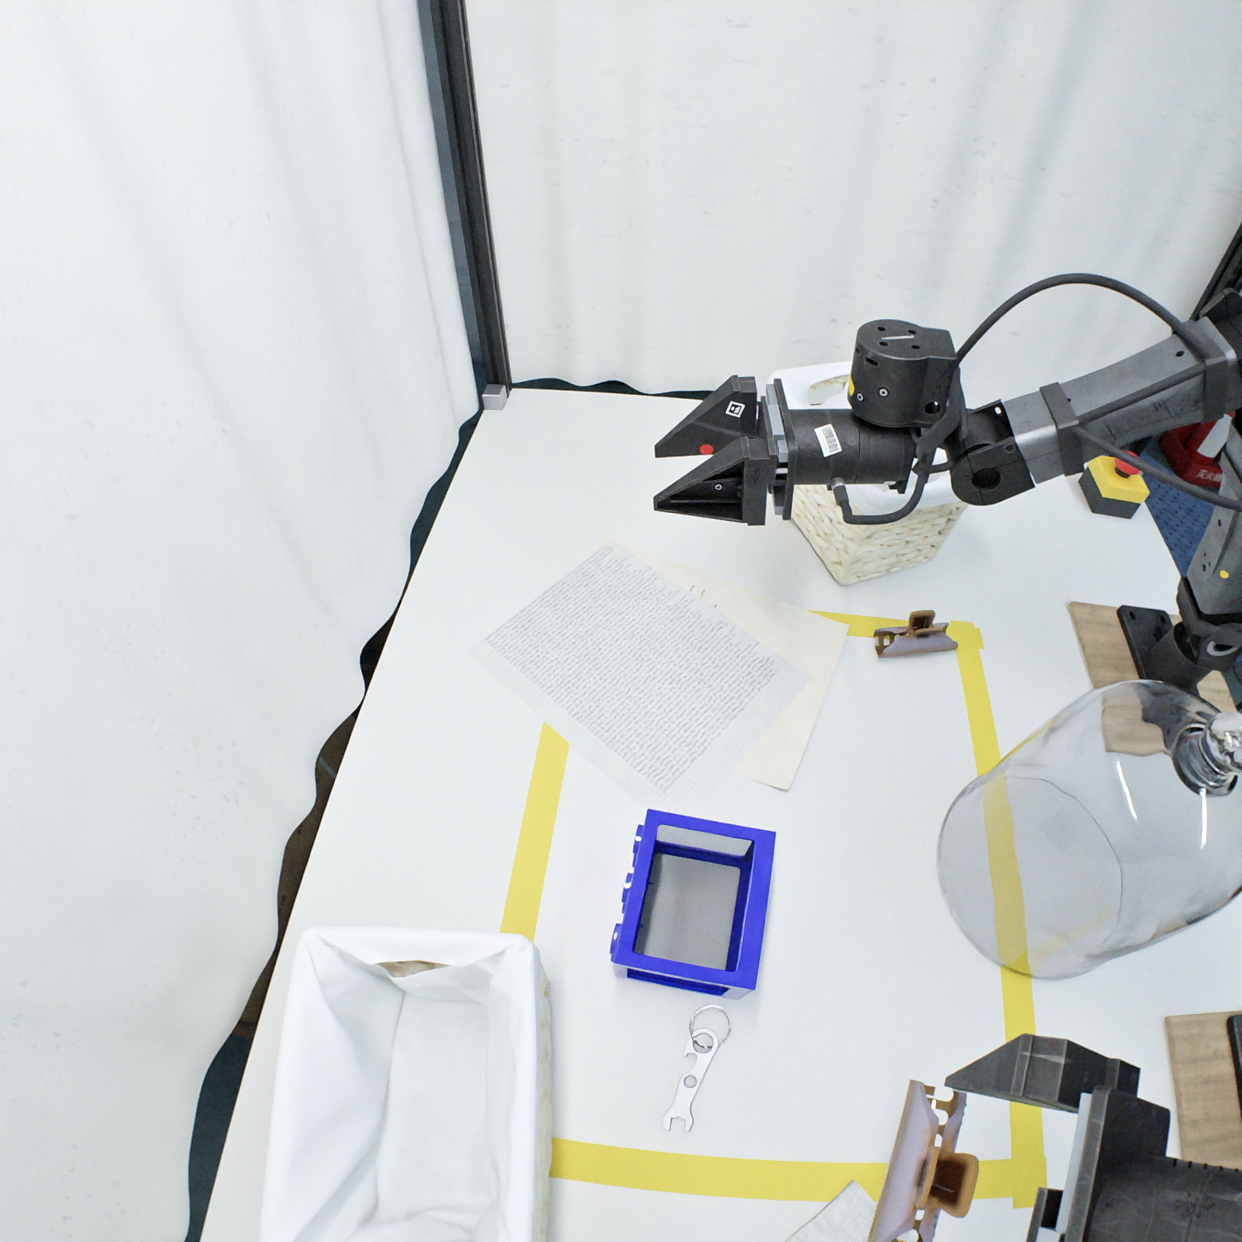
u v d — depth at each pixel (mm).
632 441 889
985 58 535
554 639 695
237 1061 1164
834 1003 483
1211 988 458
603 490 831
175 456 368
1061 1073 201
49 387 269
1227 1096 395
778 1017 479
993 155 618
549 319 902
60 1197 271
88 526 304
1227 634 517
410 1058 444
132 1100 354
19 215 229
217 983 437
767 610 717
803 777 603
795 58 579
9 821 254
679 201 730
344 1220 328
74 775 309
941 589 735
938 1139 414
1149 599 727
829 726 634
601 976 501
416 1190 390
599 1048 467
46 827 278
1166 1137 195
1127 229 646
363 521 626
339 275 543
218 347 402
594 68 620
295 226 440
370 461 628
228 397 421
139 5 252
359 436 597
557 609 719
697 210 739
